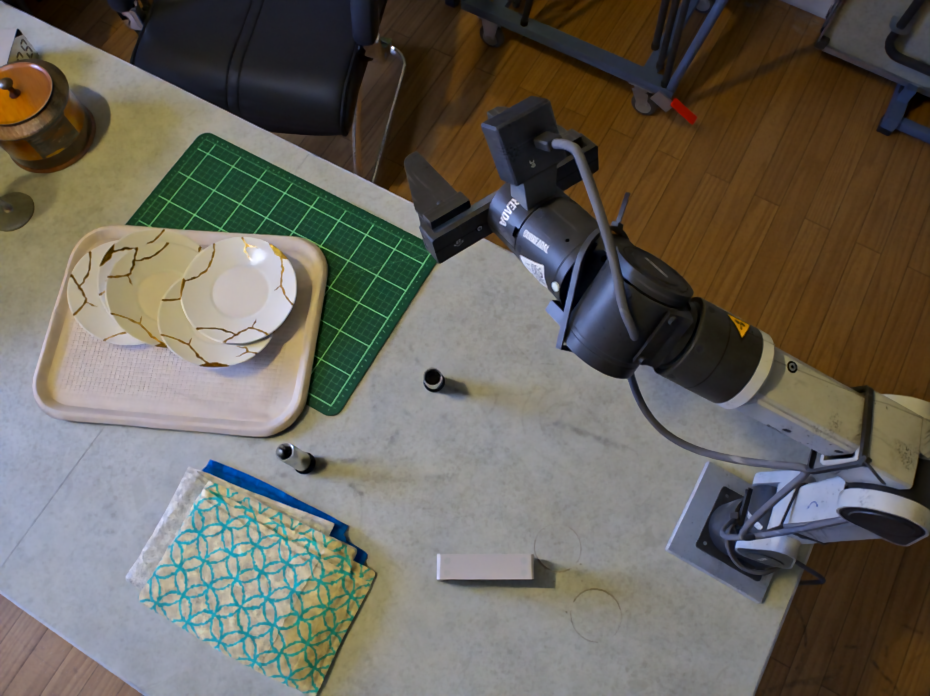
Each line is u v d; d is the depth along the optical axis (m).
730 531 0.815
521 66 2.085
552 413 0.964
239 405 0.962
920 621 1.561
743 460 0.524
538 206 0.484
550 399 0.971
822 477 0.934
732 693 0.845
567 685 0.849
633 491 0.928
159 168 1.097
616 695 0.845
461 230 0.512
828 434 0.465
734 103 2.042
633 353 0.443
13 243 1.052
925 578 1.593
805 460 0.942
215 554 0.855
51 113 1.016
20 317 1.011
